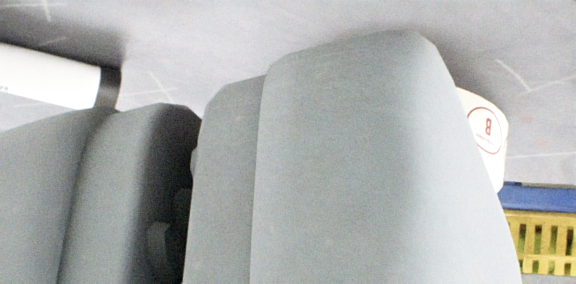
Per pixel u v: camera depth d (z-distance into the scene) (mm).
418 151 66
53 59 565
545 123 578
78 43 558
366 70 69
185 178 75
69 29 547
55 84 562
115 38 550
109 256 66
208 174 68
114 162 71
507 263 76
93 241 67
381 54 70
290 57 72
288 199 64
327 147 66
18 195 70
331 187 64
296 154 66
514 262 78
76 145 72
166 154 73
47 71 561
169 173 73
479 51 525
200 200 67
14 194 70
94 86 567
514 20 500
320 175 64
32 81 560
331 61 70
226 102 71
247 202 66
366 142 65
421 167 65
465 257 65
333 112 67
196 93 590
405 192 64
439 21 507
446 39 519
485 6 493
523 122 580
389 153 65
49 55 566
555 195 2780
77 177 71
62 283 66
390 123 66
